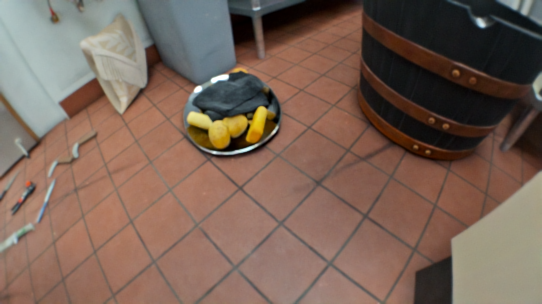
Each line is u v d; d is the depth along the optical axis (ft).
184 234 1.716
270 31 4.353
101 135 2.677
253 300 1.354
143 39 3.504
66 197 2.015
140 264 1.542
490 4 1.592
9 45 1.861
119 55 2.549
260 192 1.936
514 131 1.666
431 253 1.395
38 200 1.995
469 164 1.863
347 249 1.535
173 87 3.230
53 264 1.475
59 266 1.470
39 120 2.774
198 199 1.932
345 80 2.948
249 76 2.739
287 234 1.667
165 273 1.498
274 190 1.937
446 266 0.977
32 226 1.706
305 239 1.626
